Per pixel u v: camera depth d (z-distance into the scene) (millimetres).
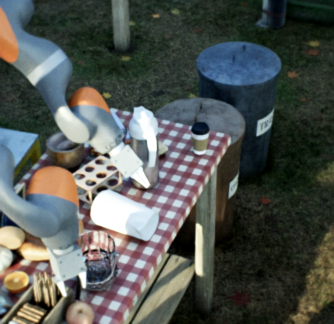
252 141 3990
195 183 2705
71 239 2003
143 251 2448
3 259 2370
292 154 4298
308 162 4251
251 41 5278
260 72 3795
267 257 3669
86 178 2598
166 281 3240
